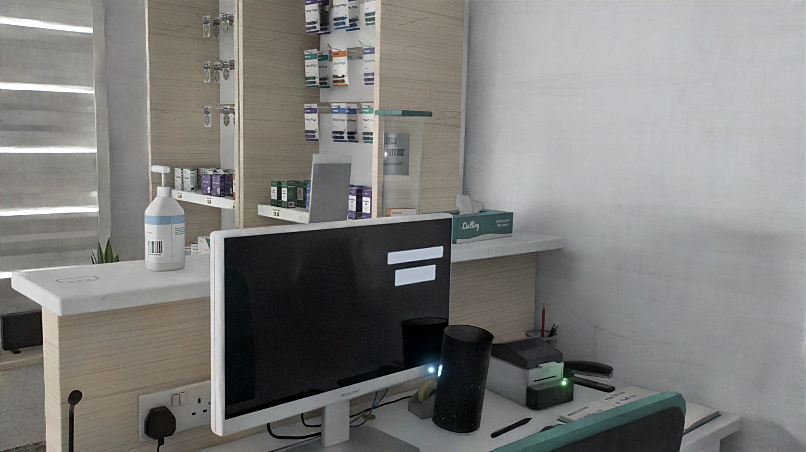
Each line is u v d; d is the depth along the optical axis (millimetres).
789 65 1555
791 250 1576
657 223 1797
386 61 1997
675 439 1043
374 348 1436
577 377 1887
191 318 1390
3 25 3043
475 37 2187
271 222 2643
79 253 3309
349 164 1633
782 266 1591
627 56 1827
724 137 1664
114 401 1311
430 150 2140
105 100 3286
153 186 3112
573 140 1958
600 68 1885
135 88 3452
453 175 2213
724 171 1669
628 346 1878
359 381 1419
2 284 3109
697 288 1734
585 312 1966
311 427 1547
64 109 3220
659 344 1815
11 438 2920
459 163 2224
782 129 1573
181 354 1385
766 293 1619
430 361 1549
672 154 1757
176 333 1373
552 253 2033
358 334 1404
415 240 1480
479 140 2202
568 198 1982
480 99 2189
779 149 1580
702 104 1696
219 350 1209
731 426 1646
